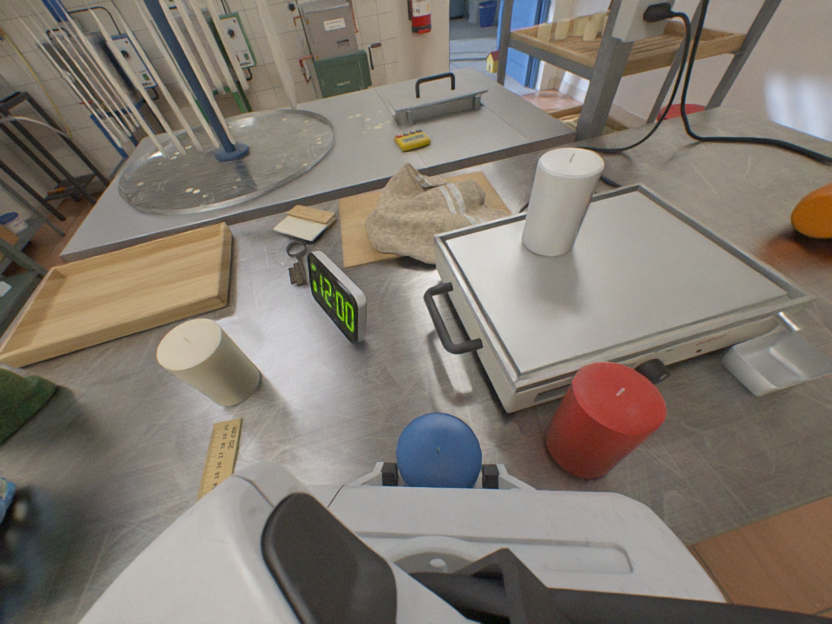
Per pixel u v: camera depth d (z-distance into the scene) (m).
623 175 0.580
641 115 2.247
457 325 0.410
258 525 0.057
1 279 1.663
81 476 0.340
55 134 2.351
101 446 0.360
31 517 0.320
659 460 0.289
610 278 0.339
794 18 1.430
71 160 2.490
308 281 0.495
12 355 0.429
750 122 0.647
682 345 0.295
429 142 0.742
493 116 0.811
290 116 0.977
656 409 0.220
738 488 0.269
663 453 0.292
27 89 2.143
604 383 0.238
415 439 0.227
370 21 2.324
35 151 2.395
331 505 0.156
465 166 0.704
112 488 0.329
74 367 0.438
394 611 0.059
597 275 0.344
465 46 4.312
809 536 0.830
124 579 0.059
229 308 0.477
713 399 0.317
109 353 0.447
